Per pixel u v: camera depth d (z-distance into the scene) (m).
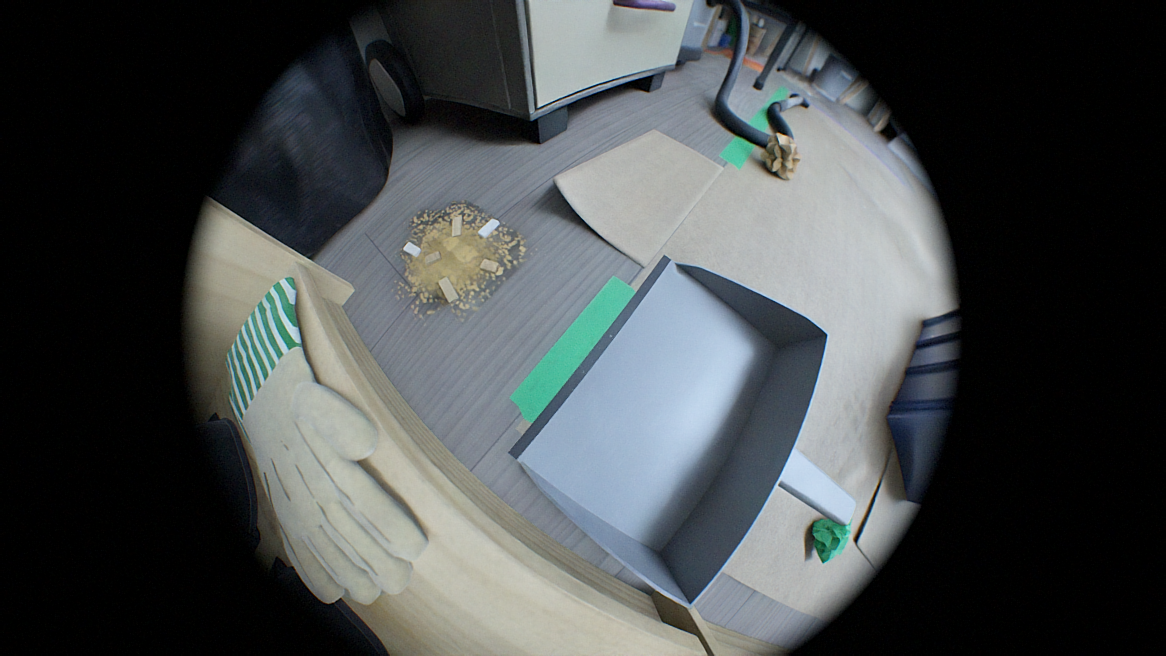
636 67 0.272
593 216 0.245
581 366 0.208
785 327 0.185
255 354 0.095
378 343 0.212
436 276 0.233
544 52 0.165
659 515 0.169
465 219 0.255
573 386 0.203
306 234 0.207
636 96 0.368
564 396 0.200
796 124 0.417
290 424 0.083
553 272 0.235
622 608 0.092
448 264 0.237
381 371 0.198
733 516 0.128
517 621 0.080
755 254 0.250
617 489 0.177
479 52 0.170
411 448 0.117
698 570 0.113
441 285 0.226
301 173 0.145
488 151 0.297
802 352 0.171
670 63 0.314
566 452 0.186
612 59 0.229
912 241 0.316
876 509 0.147
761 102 0.439
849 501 0.100
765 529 0.160
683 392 0.201
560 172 0.280
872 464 0.169
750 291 0.189
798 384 0.155
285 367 0.094
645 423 0.193
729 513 0.134
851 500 0.100
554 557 0.140
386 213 0.264
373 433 0.096
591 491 0.176
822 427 0.189
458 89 0.241
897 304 0.244
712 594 0.143
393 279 0.233
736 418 0.193
